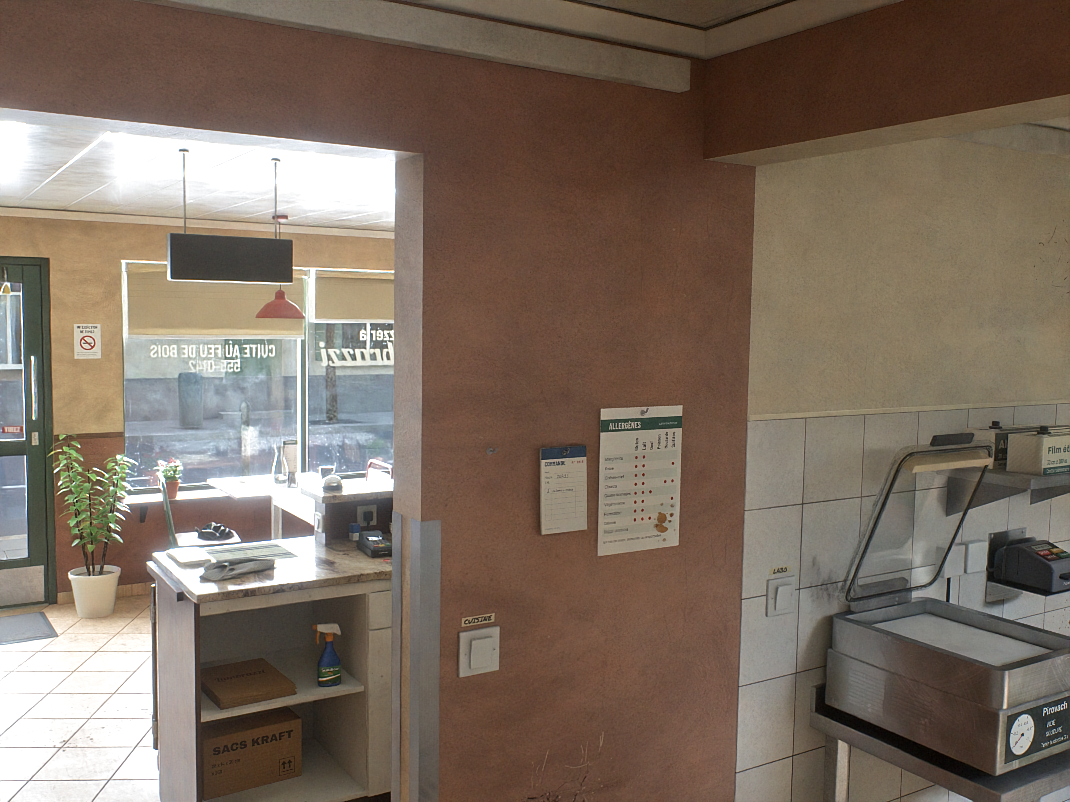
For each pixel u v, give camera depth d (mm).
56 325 6147
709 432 2184
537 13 1852
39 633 5696
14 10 1429
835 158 2323
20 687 4904
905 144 2446
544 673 2004
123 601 6373
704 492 2190
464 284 1841
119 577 6454
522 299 1909
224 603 3321
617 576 2082
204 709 3389
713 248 2149
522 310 1911
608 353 2025
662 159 2059
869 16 1748
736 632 2274
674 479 2136
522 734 1987
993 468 2543
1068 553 2695
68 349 6193
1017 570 2694
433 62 1774
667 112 2056
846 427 2410
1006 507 2778
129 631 5783
